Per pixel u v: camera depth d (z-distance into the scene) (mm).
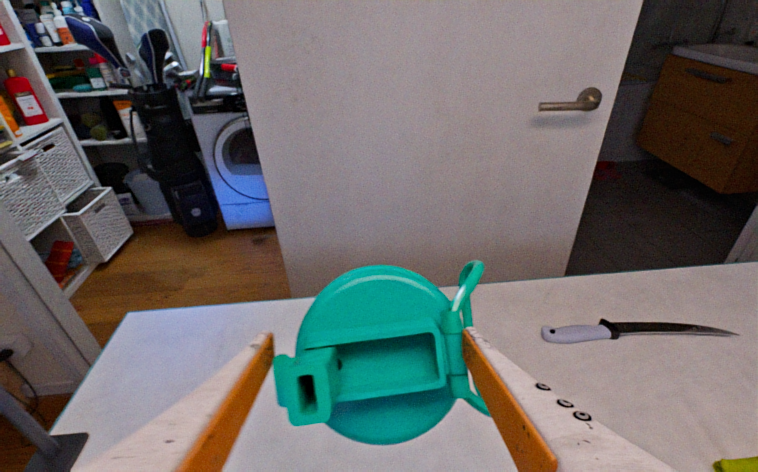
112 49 1892
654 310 761
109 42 1866
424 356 148
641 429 569
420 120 924
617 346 694
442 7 791
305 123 945
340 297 150
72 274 2055
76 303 1982
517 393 93
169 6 2285
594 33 801
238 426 97
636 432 566
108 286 2084
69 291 2019
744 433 558
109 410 630
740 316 740
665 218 2409
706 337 702
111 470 67
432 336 144
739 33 2443
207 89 2001
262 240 2391
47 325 1350
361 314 150
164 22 2267
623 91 2806
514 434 88
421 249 1138
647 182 2809
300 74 881
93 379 681
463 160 974
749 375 635
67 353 1428
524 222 1066
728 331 696
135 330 773
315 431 587
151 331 769
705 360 662
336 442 571
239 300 1951
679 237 2239
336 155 987
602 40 808
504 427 95
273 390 648
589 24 793
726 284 813
